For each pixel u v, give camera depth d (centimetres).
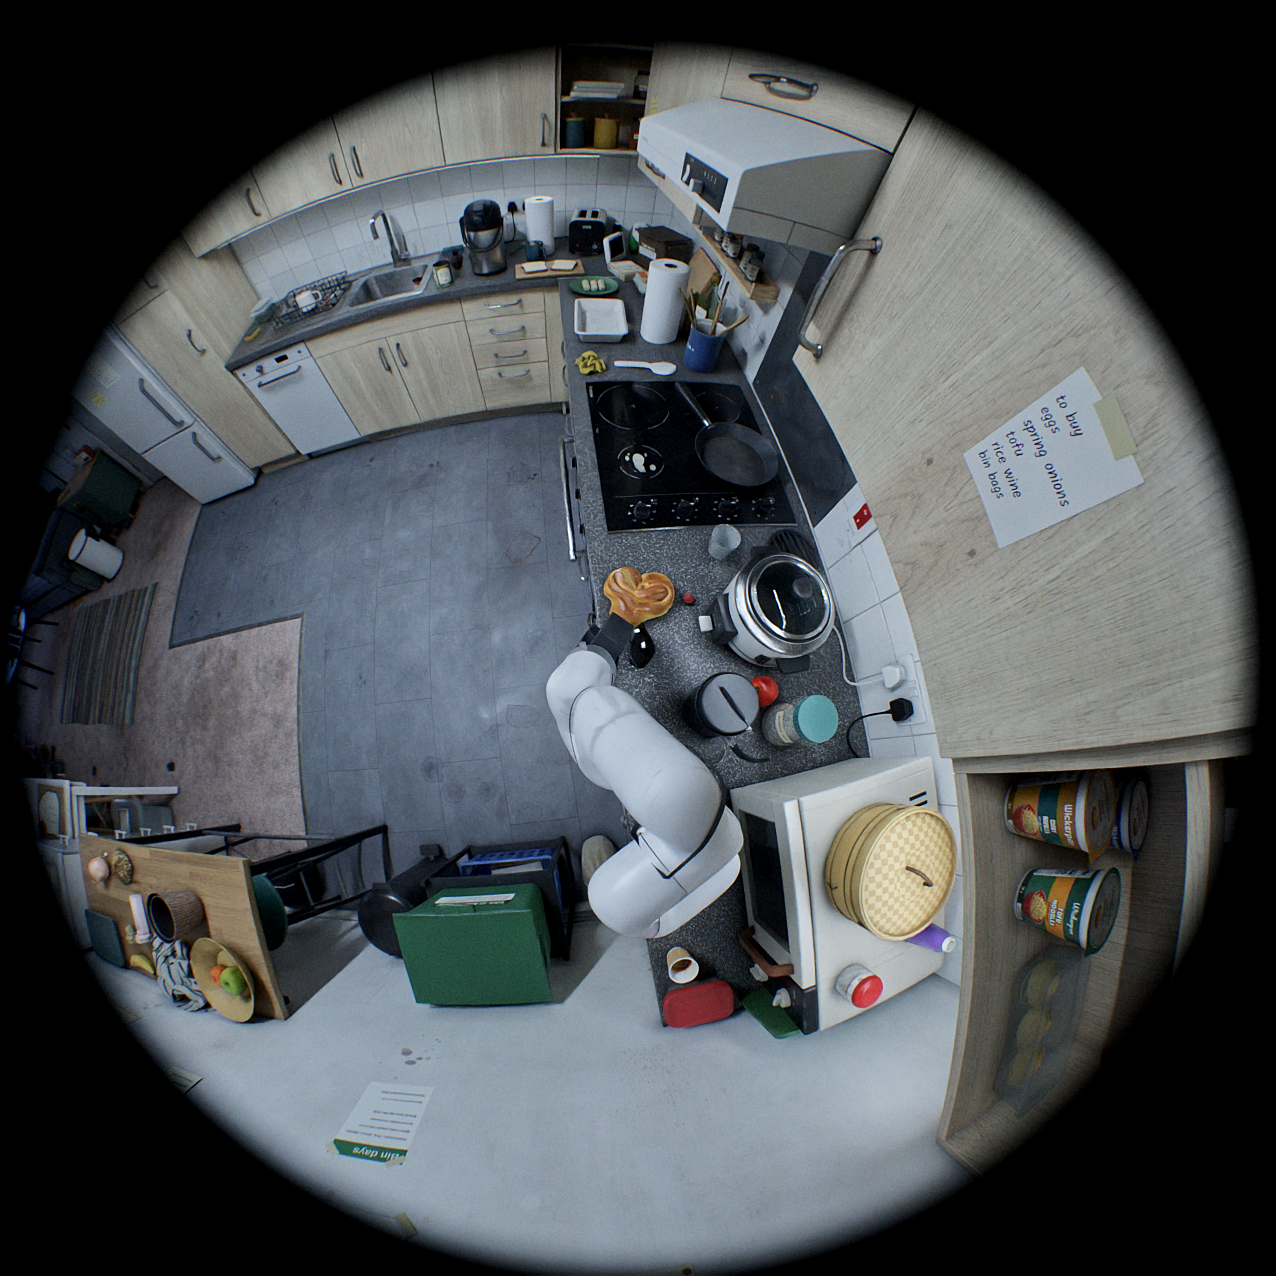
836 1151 25.0
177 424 104.6
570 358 105.2
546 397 191.2
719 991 63.5
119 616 143.6
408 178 80.6
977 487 23.7
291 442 164.6
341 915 128.1
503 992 74.0
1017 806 28.0
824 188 19.7
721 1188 23.5
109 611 142.4
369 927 94.6
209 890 58.0
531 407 202.9
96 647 134.7
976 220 12.3
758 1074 45.9
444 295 114.1
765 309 88.8
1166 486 8.9
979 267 14.7
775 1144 29.5
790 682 86.6
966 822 29.9
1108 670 15.0
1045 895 23.7
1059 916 20.9
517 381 175.7
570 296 115.8
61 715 115.2
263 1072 33.7
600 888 33.5
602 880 34.0
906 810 45.8
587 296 116.6
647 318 102.8
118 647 139.3
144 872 53.5
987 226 11.9
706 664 85.5
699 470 97.3
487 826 154.1
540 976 76.2
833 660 89.2
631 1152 32.1
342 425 166.8
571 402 100.0
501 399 185.5
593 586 87.0
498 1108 41.4
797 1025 47.8
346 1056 47.6
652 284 90.0
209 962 50.4
